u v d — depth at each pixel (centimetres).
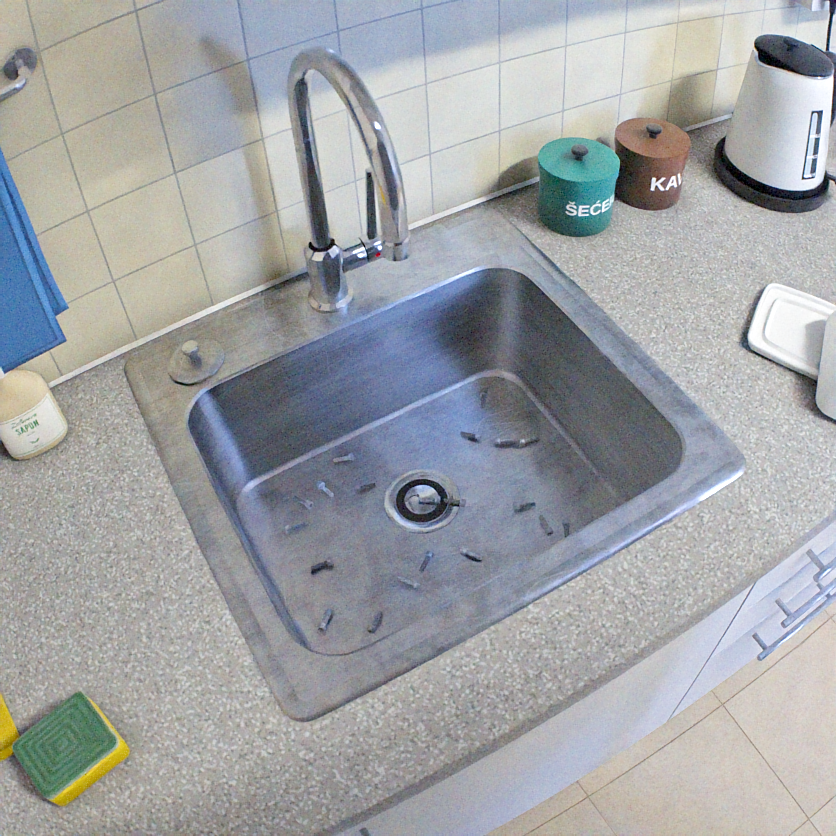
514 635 71.1
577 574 74.2
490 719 66.5
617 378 90.4
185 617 73.4
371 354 100.1
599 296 96.3
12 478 84.0
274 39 77.1
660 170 100.8
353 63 84.0
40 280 73.0
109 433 87.2
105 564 77.1
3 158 65.9
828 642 158.5
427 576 94.1
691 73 110.3
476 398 109.8
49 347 78.6
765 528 76.0
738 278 97.6
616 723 110.7
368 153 63.9
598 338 91.8
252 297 99.1
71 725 63.1
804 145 98.6
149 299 91.8
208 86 77.2
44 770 60.2
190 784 63.4
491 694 67.9
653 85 108.5
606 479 100.5
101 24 65.7
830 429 82.7
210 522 79.5
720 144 112.8
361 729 66.4
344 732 66.3
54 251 80.5
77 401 90.4
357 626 90.6
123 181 79.6
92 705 64.4
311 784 63.5
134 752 65.1
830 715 148.0
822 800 136.5
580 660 69.3
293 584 94.2
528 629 71.4
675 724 151.4
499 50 92.0
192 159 82.3
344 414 104.3
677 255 100.4
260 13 74.1
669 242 102.0
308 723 66.9
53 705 67.7
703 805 140.0
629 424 91.7
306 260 92.0
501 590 73.7
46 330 77.0
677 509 77.6
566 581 73.9
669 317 93.8
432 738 65.7
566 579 73.9
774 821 135.5
